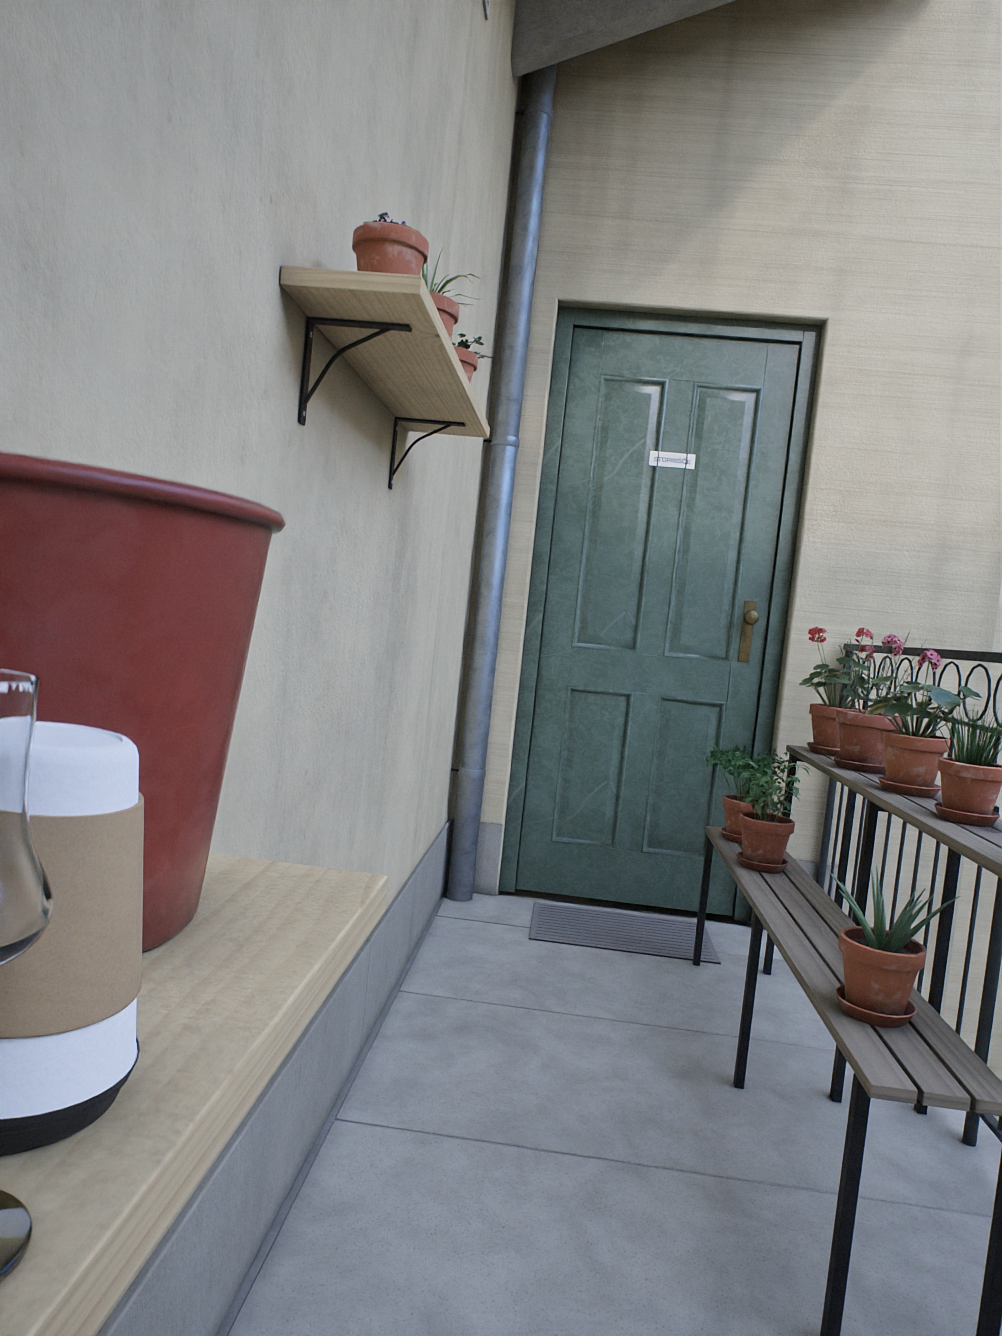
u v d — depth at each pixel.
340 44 1.190
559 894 3.451
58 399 0.656
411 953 2.612
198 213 0.842
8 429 0.604
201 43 0.813
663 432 3.210
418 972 2.493
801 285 3.069
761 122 3.054
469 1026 2.197
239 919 0.423
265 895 0.461
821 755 2.573
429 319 1.132
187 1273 1.074
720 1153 1.761
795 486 3.161
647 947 2.858
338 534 1.428
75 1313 0.197
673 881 3.286
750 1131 1.852
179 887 0.383
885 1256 1.507
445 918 2.958
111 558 0.321
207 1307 1.159
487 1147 1.702
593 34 2.769
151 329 0.779
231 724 0.406
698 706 3.258
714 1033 2.300
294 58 1.036
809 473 3.100
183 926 0.396
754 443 3.184
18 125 0.582
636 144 3.092
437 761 2.812
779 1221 1.570
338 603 1.471
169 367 0.818
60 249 0.640
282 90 1.011
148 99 0.735
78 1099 0.241
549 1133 1.770
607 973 2.626
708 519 3.216
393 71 1.461
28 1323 0.184
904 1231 1.578
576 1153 1.712
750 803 2.385
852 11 3.012
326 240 1.218
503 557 3.099
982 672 3.082
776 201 3.062
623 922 3.080
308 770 1.401
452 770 3.173
